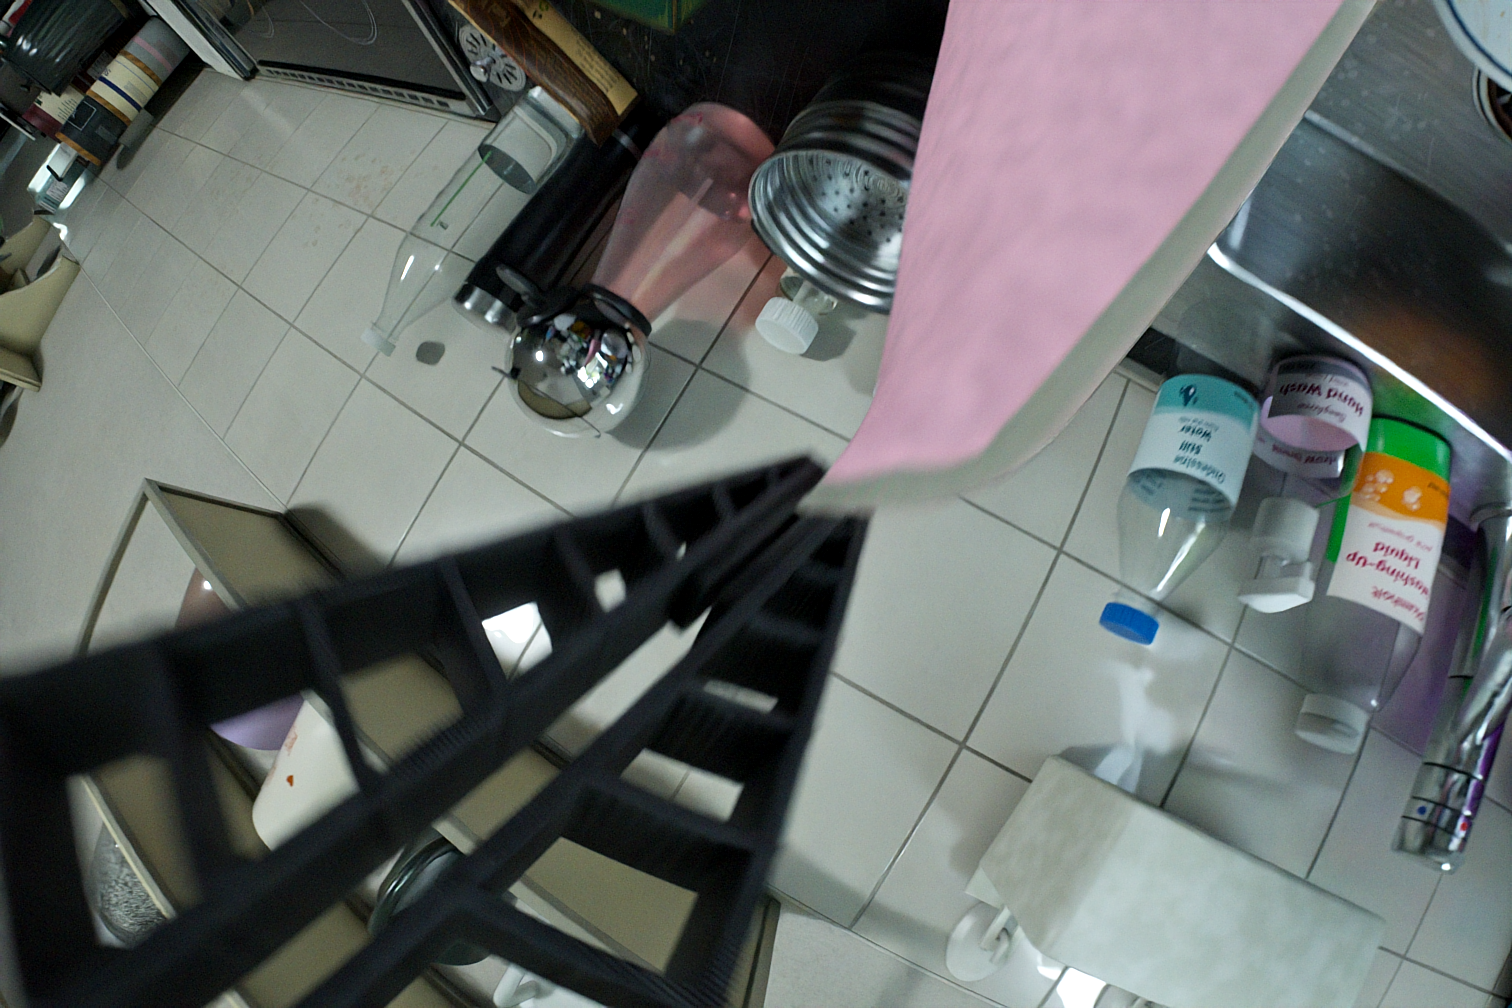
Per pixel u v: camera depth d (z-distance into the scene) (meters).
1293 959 0.185
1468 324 0.229
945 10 0.236
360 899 0.386
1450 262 0.237
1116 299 0.054
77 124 0.633
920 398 0.060
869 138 0.248
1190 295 0.305
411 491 0.463
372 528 0.461
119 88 0.662
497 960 0.363
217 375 0.545
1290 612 0.339
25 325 0.654
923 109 0.253
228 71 0.706
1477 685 0.163
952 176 0.080
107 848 0.280
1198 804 0.319
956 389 0.058
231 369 0.543
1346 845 0.286
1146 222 0.056
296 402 0.511
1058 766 0.306
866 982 0.330
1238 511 0.364
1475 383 0.224
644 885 0.302
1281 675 0.330
